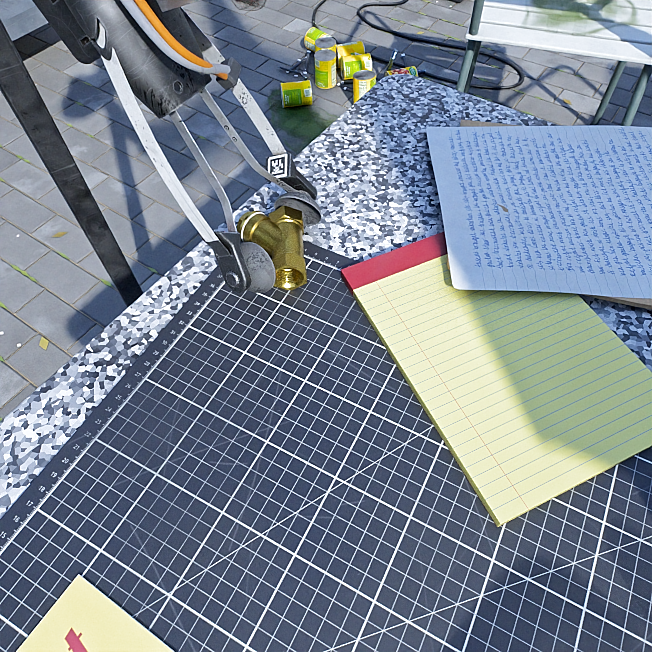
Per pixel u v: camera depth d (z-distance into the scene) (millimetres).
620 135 497
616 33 1186
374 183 473
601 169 470
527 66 1914
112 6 285
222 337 379
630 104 1237
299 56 1985
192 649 271
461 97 544
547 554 293
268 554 295
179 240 1459
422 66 1929
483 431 326
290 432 336
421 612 278
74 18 304
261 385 356
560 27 1207
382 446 330
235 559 294
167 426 340
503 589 284
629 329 379
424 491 314
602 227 426
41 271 1404
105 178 1614
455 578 287
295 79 1898
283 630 275
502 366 351
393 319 375
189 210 341
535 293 385
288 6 2202
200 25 2126
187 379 360
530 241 408
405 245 429
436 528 302
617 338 362
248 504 311
